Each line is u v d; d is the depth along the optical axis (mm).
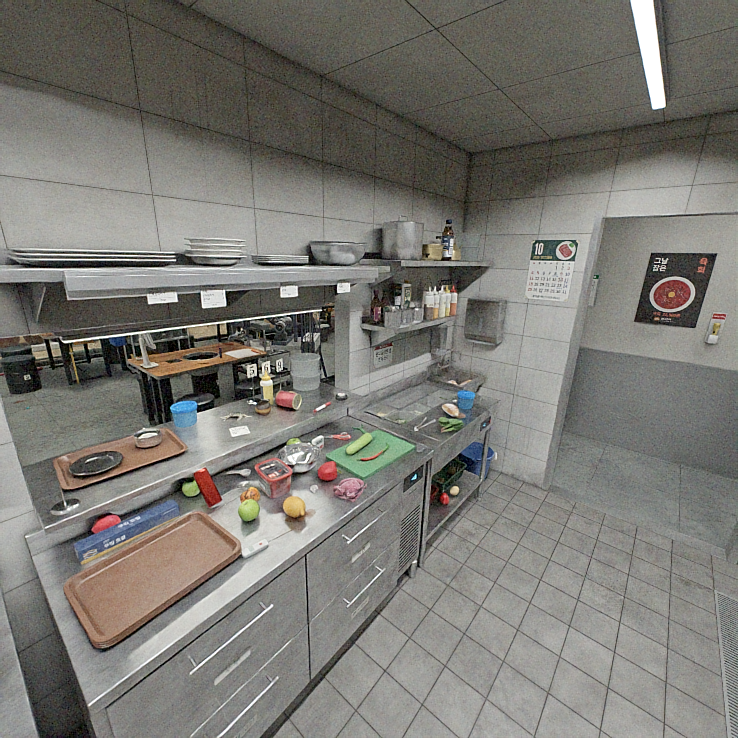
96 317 1196
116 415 4141
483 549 2369
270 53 1453
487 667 1685
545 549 2382
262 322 4774
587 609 1979
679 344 3265
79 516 1168
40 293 933
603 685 1625
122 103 1131
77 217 1107
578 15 1201
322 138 1729
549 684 1624
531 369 2861
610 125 2158
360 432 2073
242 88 1398
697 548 2423
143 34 1135
